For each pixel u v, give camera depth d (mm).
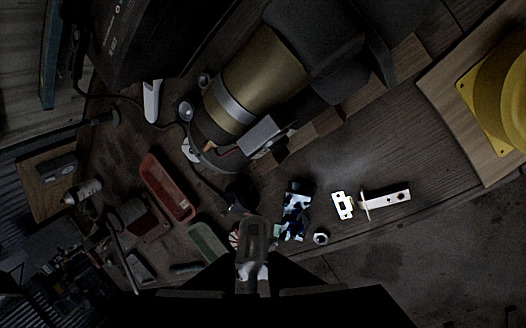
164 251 797
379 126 283
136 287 564
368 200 319
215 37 340
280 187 415
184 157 507
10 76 269
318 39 114
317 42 115
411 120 257
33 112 384
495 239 878
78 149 690
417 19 135
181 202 584
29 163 522
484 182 221
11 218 848
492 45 154
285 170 394
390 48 164
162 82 439
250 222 138
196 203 540
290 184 401
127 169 668
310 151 354
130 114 540
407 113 256
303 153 362
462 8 160
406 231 1180
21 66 274
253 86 147
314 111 216
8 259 1157
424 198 289
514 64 114
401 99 252
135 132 562
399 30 143
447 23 179
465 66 184
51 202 843
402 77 226
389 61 145
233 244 518
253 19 297
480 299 1040
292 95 159
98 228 808
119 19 213
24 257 1386
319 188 376
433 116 238
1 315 1873
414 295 1322
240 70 145
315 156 354
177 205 597
